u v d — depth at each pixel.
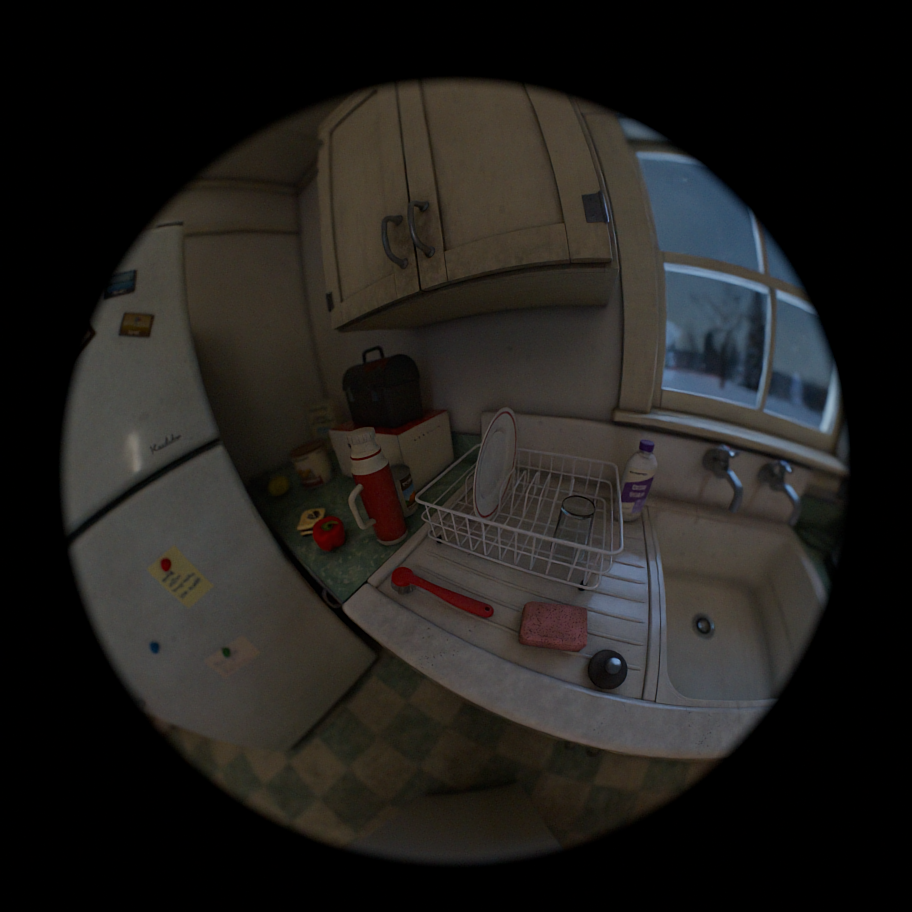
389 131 0.133
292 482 0.859
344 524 0.581
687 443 0.400
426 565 0.448
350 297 0.397
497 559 0.441
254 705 0.343
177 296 0.167
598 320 0.427
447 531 0.533
